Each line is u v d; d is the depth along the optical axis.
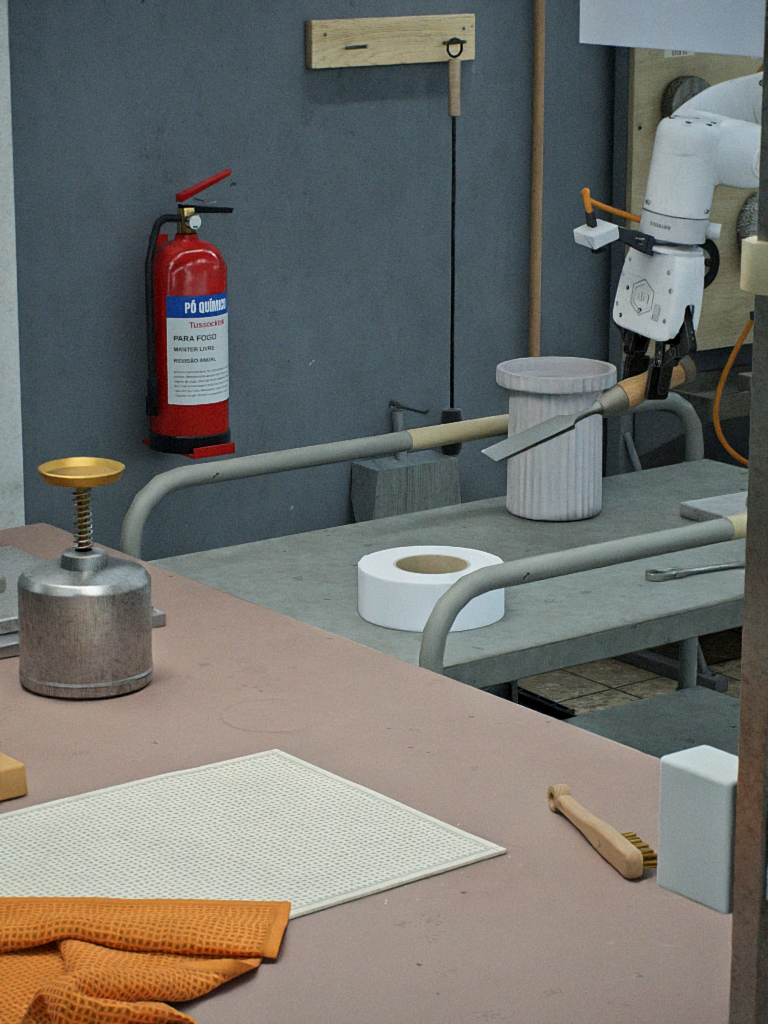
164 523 4.983
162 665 2.503
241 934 1.835
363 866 1.991
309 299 5.090
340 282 5.128
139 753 2.255
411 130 5.163
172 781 2.175
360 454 3.161
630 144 5.403
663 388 2.953
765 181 1.527
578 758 2.244
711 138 2.868
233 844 2.036
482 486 5.457
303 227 5.048
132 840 2.043
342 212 5.098
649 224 2.903
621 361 5.521
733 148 2.891
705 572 2.950
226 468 3.044
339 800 2.132
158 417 4.803
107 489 4.889
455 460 5.284
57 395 4.783
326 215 5.076
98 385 4.833
